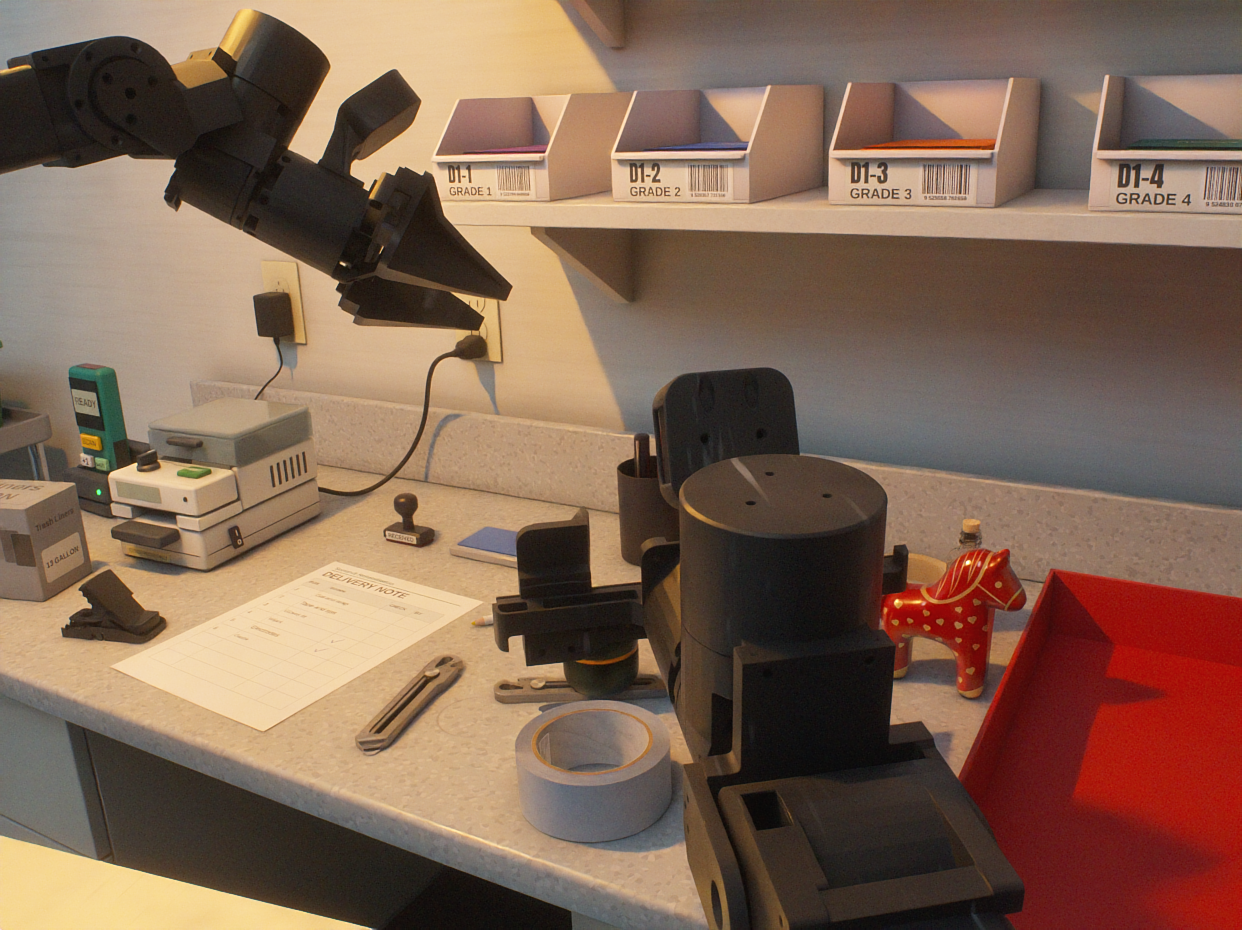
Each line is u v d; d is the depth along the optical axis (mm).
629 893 694
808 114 1073
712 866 294
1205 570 1022
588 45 1222
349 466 1530
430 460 1453
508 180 1086
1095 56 983
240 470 1229
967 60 1037
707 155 972
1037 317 1073
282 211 639
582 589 447
